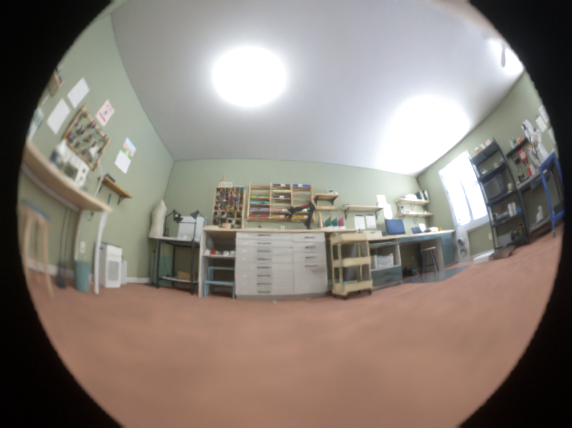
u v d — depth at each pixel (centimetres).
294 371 41.9
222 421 13.6
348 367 40.4
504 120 86.2
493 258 105.4
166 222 251.5
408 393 16.8
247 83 158.4
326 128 248.0
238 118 221.1
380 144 276.0
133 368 18.7
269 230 213.7
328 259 273.4
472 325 29.6
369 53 121.0
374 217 314.1
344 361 45.3
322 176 327.4
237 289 184.8
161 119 190.0
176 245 235.2
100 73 48.3
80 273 47.8
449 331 37.3
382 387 24.0
